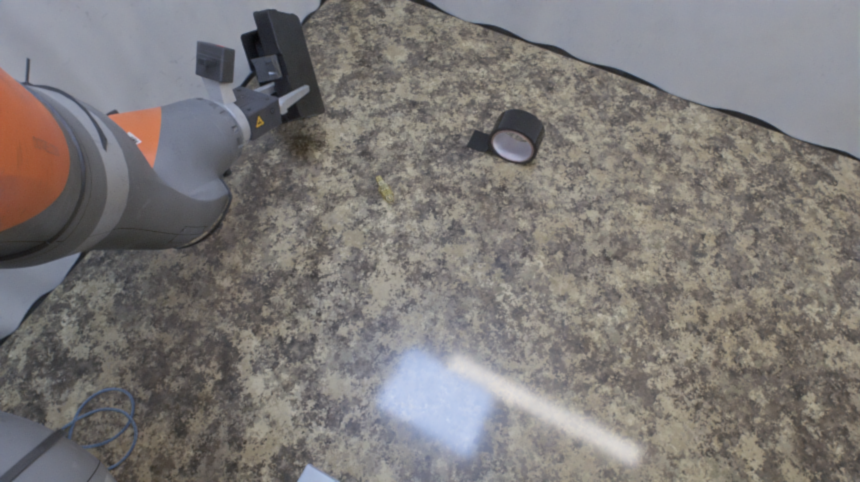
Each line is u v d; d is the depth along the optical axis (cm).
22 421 21.1
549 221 85.6
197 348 74.3
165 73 82.3
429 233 84.1
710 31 85.9
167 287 78.9
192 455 67.4
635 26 93.5
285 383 72.1
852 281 80.9
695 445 68.8
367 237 83.6
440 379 72.6
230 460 67.2
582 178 89.9
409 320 76.8
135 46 74.5
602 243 83.6
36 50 61.9
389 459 67.5
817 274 81.4
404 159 91.4
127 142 38.3
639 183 89.6
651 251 83.0
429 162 91.2
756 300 79.1
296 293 78.7
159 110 53.5
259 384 72.0
